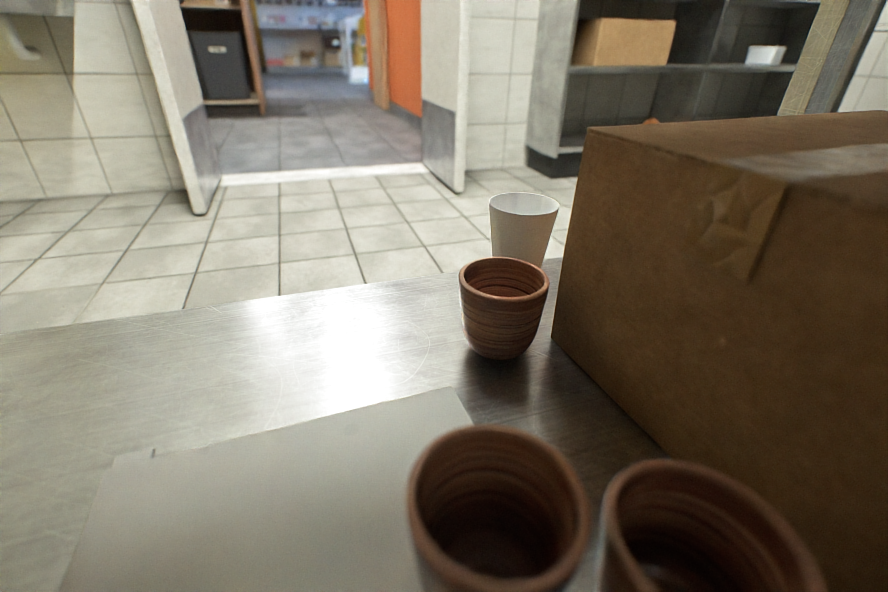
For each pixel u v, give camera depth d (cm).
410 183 181.4
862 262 20.5
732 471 29.0
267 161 209.7
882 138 33.8
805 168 25.1
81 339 46.1
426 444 33.7
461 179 165.2
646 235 32.3
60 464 32.8
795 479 25.1
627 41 170.6
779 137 33.7
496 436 24.2
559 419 37.4
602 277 37.5
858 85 202.0
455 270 112.8
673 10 195.5
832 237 21.5
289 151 229.1
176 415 37.1
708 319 28.5
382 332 48.1
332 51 744.2
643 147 31.6
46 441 34.6
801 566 19.1
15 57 136.7
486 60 180.7
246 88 323.8
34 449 33.9
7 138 145.4
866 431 21.4
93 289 101.4
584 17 184.8
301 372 42.1
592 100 204.3
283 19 728.2
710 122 39.9
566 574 17.7
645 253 32.7
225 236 129.7
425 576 19.4
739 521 22.4
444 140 169.6
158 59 120.2
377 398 39.2
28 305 95.0
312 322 49.6
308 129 285.9
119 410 37.5
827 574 24.5
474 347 43.1
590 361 41.4
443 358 44.3
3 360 43.0
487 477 25.7
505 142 200.8
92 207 149.4
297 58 734.9
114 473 31.1
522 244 51.2
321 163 208.2
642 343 34.5
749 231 25.0
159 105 153.7
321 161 211.6
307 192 168.4
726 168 25.7
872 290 20.4
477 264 44.6
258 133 270.8
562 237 133.3
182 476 30.9
